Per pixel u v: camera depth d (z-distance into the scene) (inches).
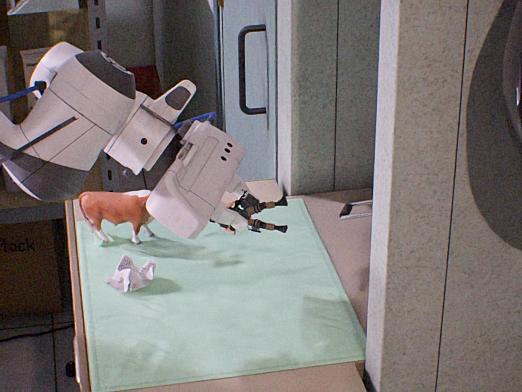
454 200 45.10
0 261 106.02
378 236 46.70
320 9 60.33
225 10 83.11
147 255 59.57
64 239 120.95
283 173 66.79
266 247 60.26
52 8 147.83
